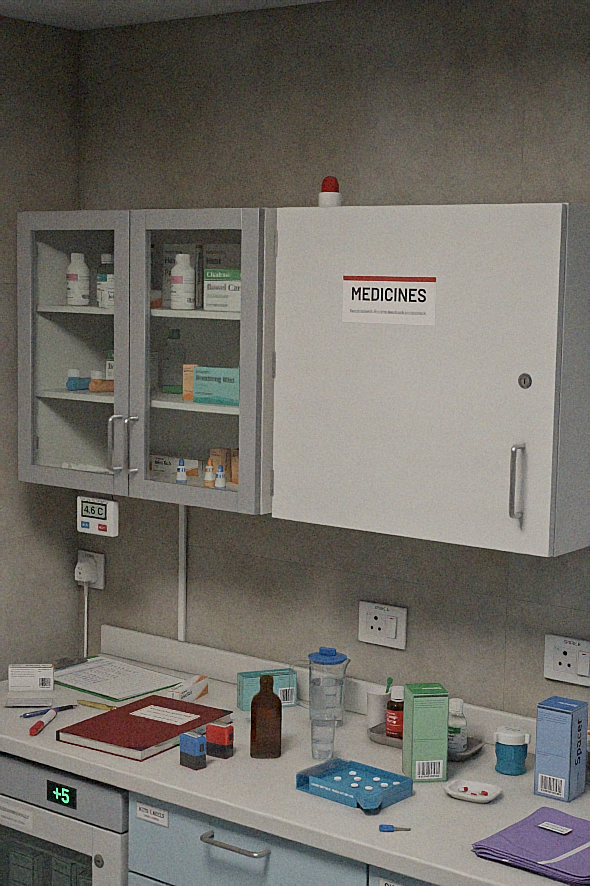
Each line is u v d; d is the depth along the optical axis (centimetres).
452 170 289.7
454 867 232.1
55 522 355.2
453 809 257.2
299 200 312.8
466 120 286.9
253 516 327.7
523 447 248.8
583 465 255.7
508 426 250.6
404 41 293.9
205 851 265.5
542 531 248.4
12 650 347.4
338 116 305.0
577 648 280.6
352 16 300.9
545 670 285.2
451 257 254.6
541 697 287.5
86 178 350.2
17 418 342.5
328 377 272.6
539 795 264.5
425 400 260.3
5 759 295.7
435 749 269.9
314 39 307.1
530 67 277.7
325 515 275.7
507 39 280.1
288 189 314.4
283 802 259.2
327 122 306.8
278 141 314.9
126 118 340.8
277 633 326.3
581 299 249.6
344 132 304.4
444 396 257.8
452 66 287.8
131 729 291.3
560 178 275.9
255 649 330.6
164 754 283.8
